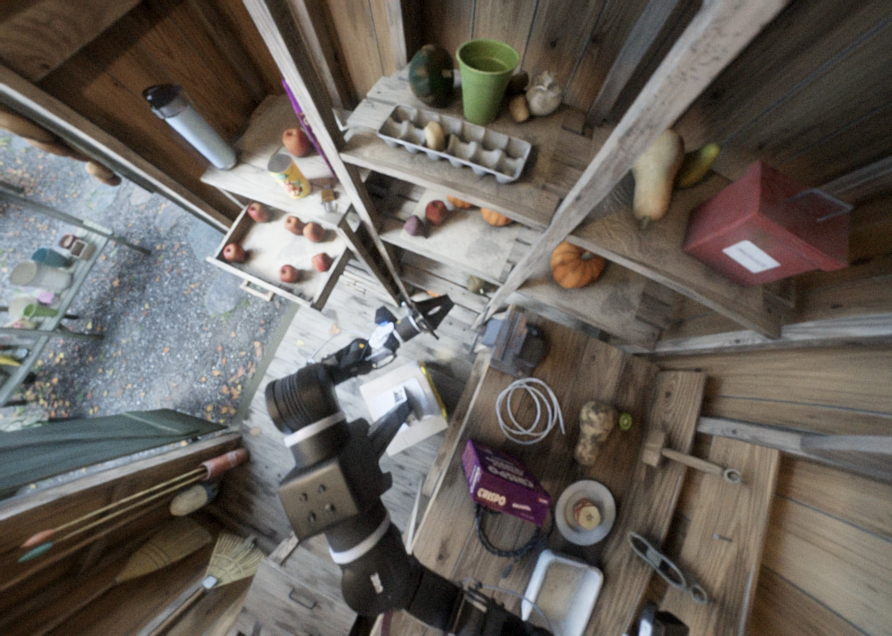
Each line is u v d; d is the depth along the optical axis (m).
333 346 1.564
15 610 0.648
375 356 0.511
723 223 0.318
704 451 0.496
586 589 0.529
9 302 1.671
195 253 1.712
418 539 0.586
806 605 0.269
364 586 0.279
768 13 0.111
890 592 0.237
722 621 0.294
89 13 0.392
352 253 0.843
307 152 0.660
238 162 0.678
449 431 1.248
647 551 0.427
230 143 0.696
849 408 0.296
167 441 1.058
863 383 0.292
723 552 0.334
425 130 0.405
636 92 0.426
